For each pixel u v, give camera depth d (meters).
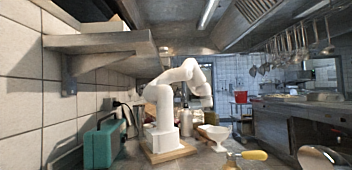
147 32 0.428
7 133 0.348
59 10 0.513
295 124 1.870
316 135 1.855
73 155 0.507
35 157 0.411
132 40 0.429
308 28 2.748
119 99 1.065
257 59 4.756
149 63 0.761
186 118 0.790
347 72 4.625
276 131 2.148
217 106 4.745
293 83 4.674
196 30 2.615
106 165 0.465
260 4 1.631
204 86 0.896
